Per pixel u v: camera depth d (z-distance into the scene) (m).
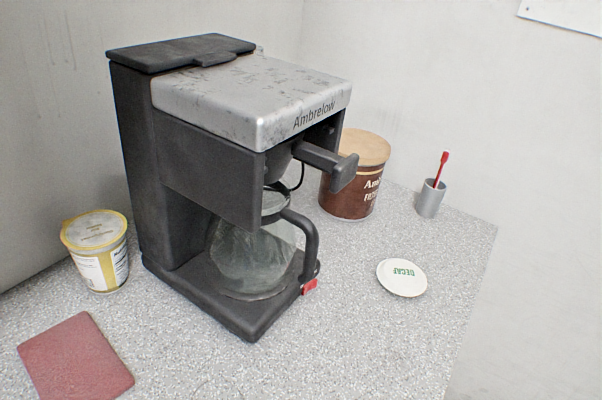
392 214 0.834
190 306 0.568
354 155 0.417
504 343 1.001
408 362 0.532
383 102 0.906
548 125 0.726
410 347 0.554
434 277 0.684
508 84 0.736
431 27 0.772
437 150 0.881
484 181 0.849
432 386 0.504
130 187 0.510
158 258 0.555
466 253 0.752
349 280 0.653
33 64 0.460
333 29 0.895
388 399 0.483
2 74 0.433
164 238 0.522
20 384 0.432
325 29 0.906
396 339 0.563
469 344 1.070
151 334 0.519
